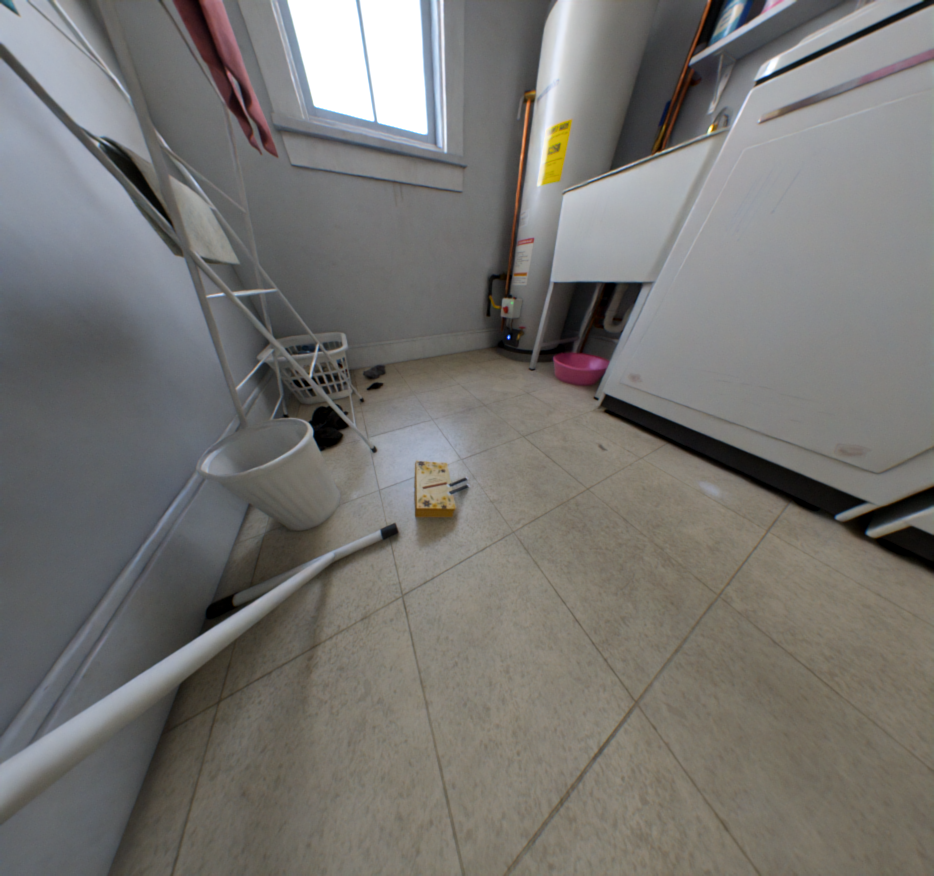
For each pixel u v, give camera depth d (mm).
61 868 205
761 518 550
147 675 132
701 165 592
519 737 292
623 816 248
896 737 288
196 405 554
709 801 255
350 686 331
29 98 397
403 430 893
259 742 291
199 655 158
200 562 422
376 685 331
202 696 324
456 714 308
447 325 1668
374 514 573
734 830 241
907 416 414
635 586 433
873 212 391
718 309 584
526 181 1178
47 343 320
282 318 1204
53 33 485
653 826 244
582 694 321
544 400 1096
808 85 410
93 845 224
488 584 439
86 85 529
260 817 250
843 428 474
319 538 522
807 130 421
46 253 351
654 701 315
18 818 193
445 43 927
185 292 645
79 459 315
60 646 251
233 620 196
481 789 263
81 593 279
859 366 440
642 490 627
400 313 1467
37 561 254
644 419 841
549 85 941
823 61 394
